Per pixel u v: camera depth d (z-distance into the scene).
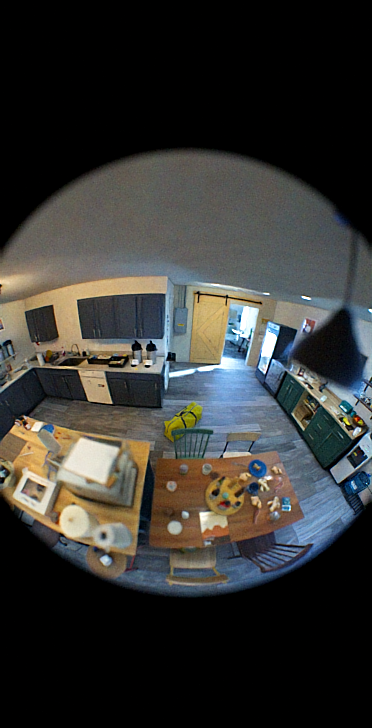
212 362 4.832
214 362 4.834
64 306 2.200
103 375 2.310
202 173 0.158
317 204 0.141
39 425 1.021
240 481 1.035
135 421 2.481
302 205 0.174
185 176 0.172
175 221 0.433
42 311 1.902
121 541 0.389
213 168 0.137
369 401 1.182
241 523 0.706
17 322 1.864
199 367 4.584
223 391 3.518
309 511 1.019
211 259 1.011
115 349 2.756
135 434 2.229
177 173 0.161
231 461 1.223
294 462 1.769
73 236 0.403
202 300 3.835
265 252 0.633
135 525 0.575
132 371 2.296
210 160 0.113
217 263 1.116
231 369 4.625
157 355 2.845
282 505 0.769
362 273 0.317
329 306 1.611
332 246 0.287
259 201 0.229
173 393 3.321
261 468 1.128
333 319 0.259
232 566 0.652
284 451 1.988
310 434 1.963
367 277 0.315
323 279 0.689
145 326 2.258
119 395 2.572
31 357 2.446
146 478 1.120
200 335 4.359
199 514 0.791
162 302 2.090
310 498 1.179
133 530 0.543
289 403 2.703
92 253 0.712
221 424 2.575
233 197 0.240
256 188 0.178
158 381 2.449
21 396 1.802
